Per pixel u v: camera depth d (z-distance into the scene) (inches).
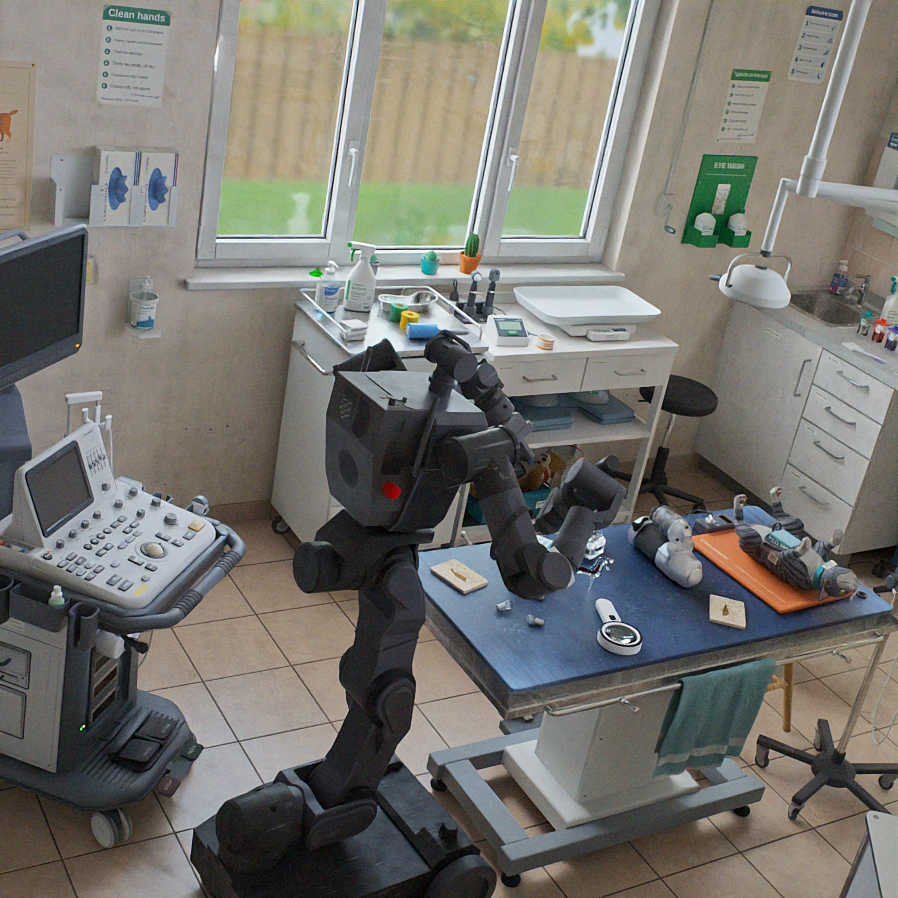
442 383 112.06
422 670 171.30
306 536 185.07
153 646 165.64
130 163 160.62
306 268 186.43
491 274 190.90
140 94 160.02
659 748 132.72
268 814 123.13
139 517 132.37
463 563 138.17
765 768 165.42
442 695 167.23
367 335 174.45
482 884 132.59
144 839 135.98
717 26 199.09
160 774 137.10
